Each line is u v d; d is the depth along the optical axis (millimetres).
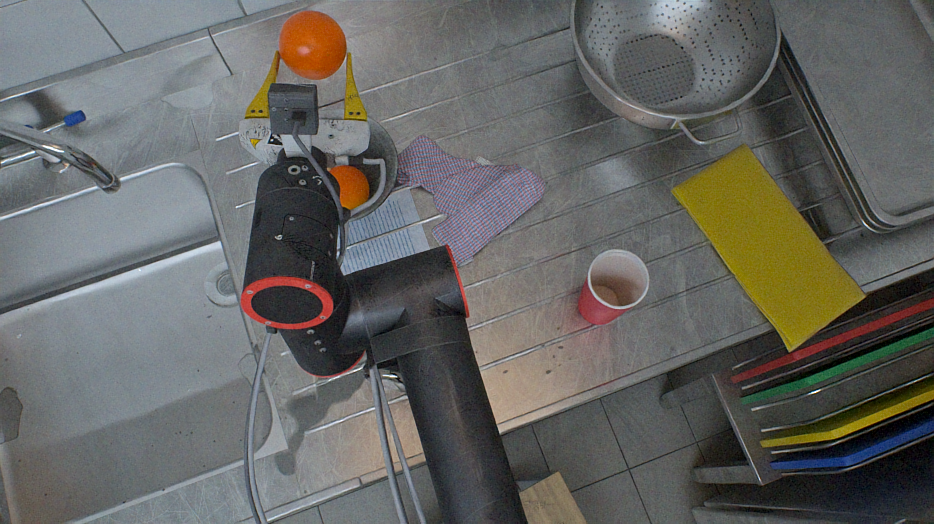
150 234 1488
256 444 1485
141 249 1536
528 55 1344
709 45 1312
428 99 1317
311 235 669
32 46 1118
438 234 1232
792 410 1572
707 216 1252
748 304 1222
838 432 1241
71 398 1505
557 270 1233
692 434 2046
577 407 2061
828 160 1270
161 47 1203
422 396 724
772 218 1254
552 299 1216
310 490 1131
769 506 1471
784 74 1319
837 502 1268
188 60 1246
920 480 1192
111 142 1285
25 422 1490
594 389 1174
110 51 1189
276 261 644
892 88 1295
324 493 1124
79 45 1152
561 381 1183
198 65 1267
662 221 1260
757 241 1242
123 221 1399
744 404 1574
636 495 1998
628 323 1210
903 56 1313
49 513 1443
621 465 2019
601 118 1312
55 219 1304
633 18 1329
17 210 1248
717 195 1263
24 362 1523
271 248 653
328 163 774
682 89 1309
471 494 693
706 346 1196
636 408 2062
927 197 1239
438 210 1259
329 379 1175
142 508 1120
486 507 689
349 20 1301
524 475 1967
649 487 2004
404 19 1356
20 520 1436
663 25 1366
